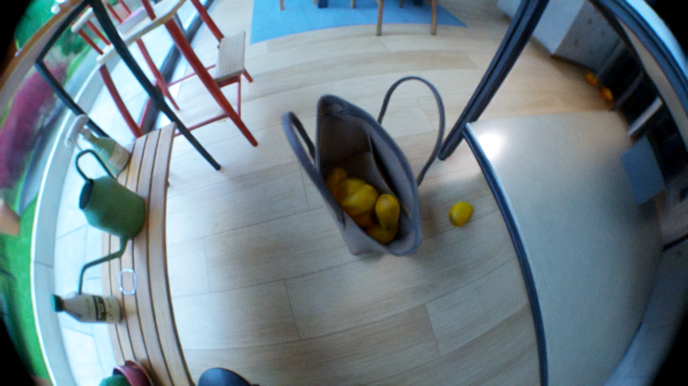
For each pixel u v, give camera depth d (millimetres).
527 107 937
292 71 974
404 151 789
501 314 550
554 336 314
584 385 198
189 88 964
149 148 446
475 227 675
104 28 170
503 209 495
